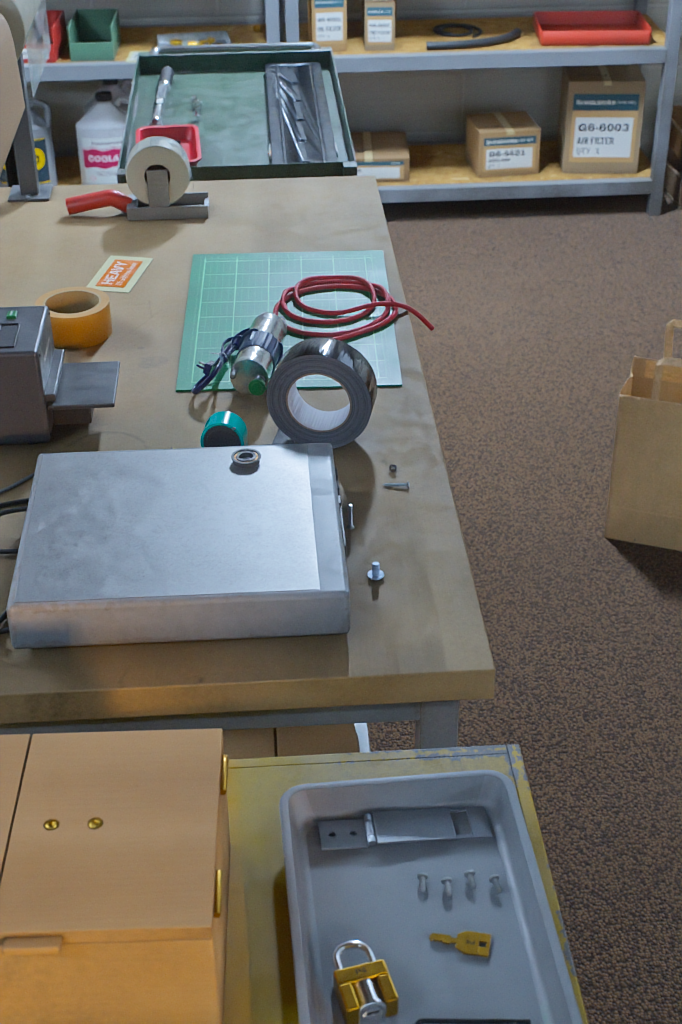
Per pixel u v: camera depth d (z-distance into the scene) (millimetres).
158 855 1039
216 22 4765
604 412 3664
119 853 1041
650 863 2399
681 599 3005
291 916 1120
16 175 3198
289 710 1494
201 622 1456
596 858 2410
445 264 4439
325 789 1237
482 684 1453
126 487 1614
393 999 1062
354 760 1308
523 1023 1063
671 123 4804
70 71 4372
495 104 4978
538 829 1235
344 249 2325
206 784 1099
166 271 2260
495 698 2750
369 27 4425
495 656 2855
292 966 1117
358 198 2510
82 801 1085
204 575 1474
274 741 2304
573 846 2432
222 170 2628
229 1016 1079
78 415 1839
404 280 4344
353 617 1517
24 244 2354
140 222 2428
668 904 2326
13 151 3170
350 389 1752
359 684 1442
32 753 1129
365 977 1079
